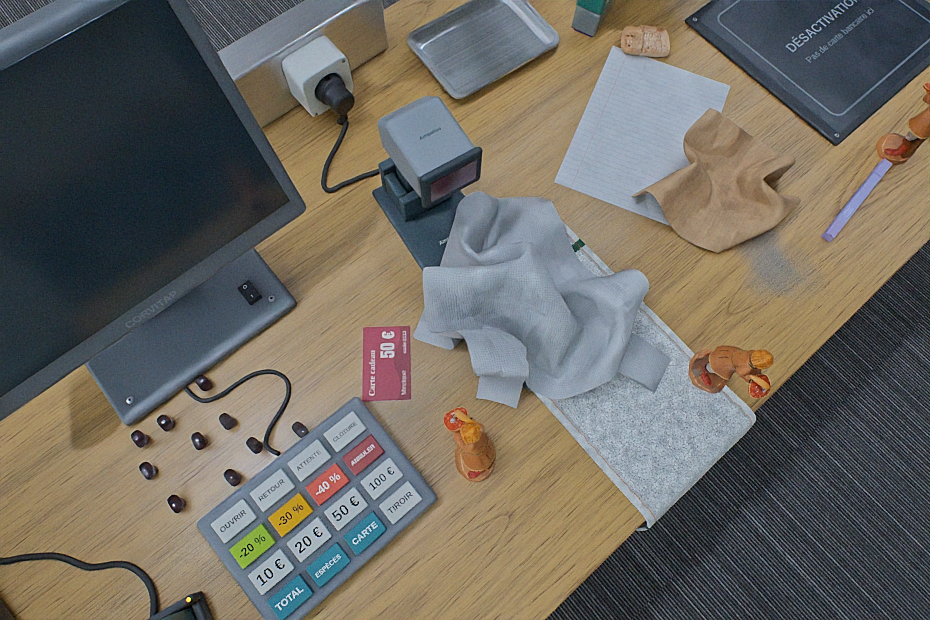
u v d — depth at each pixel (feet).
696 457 2.054
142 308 1.772
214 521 1.840
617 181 2.435
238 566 1.833
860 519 4.892
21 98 1.269
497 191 2.411
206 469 2.028
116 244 1.598
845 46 2.670
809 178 2.460
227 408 2.098
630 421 2.097
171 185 1.596
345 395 2.122
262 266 2.225
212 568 1.925
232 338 2.130
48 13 1.239
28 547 1.936
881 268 2.328
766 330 2.234
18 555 1.913
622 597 4.663
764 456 5.048
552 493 2.023
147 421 2.078
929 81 2.639
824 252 2.347
